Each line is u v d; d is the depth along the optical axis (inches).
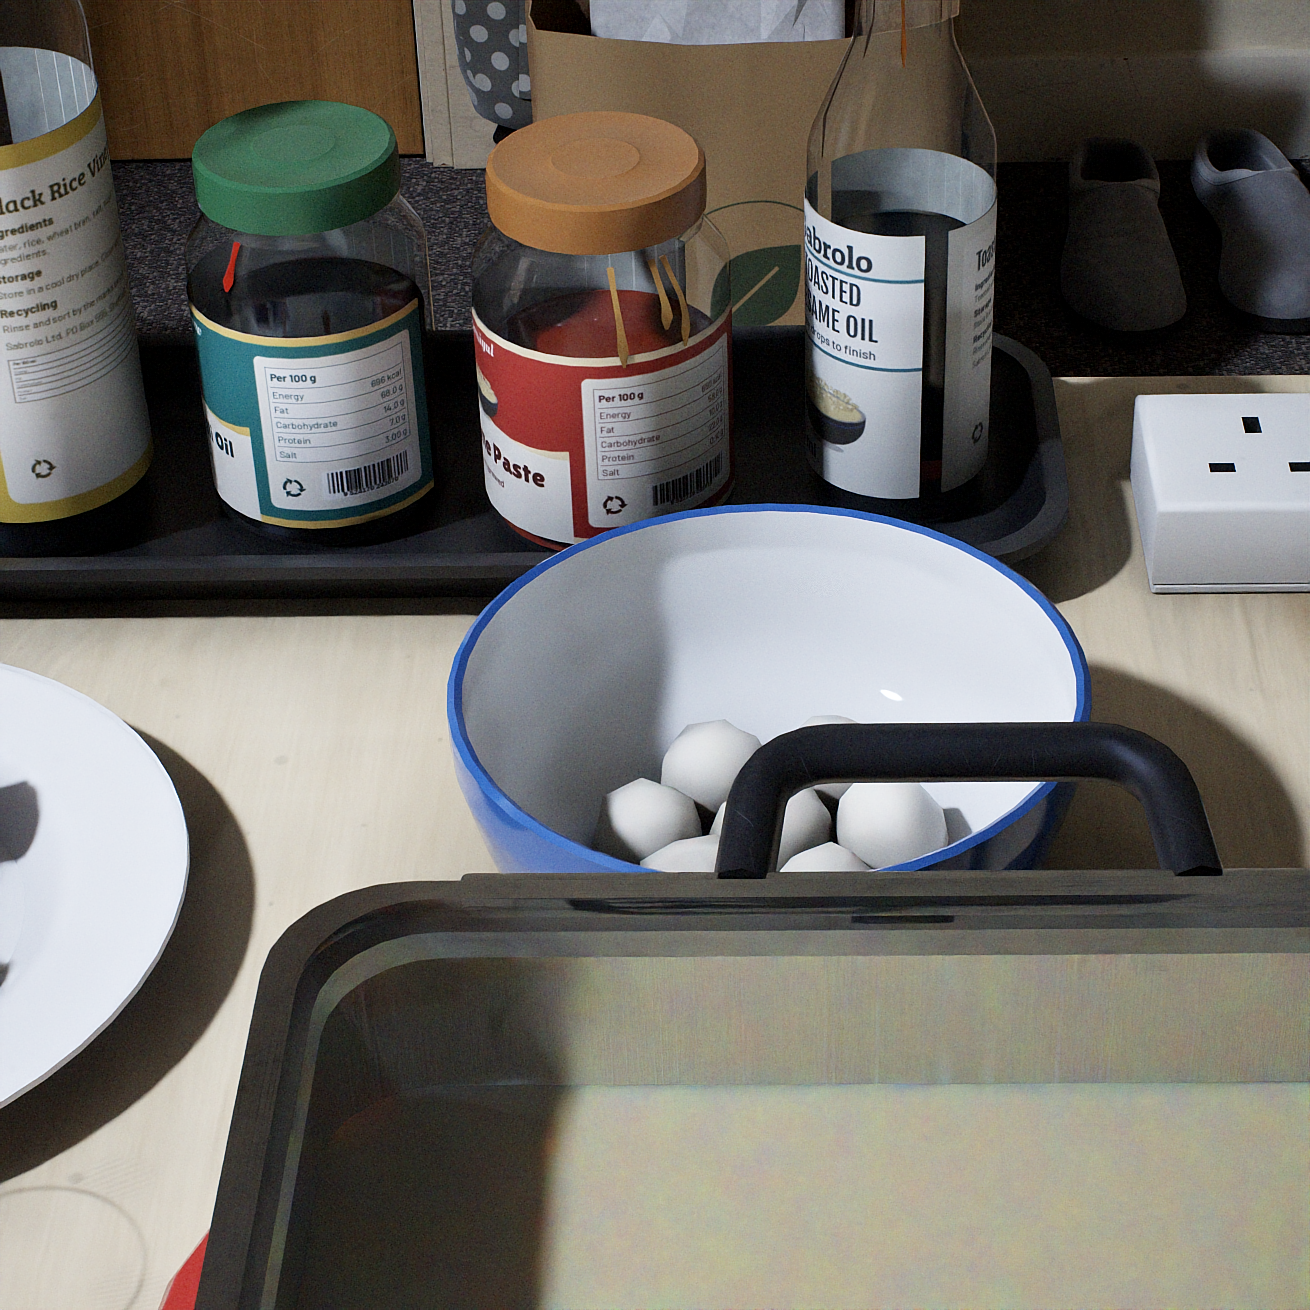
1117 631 32.14
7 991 27.25
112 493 33.43
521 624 28.88
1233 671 31.49
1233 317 94.50
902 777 21.45
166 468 35.16
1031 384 34.66
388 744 30.94
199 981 28.09
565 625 29.37
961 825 28.66
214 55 103.13
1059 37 101.79
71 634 32.70
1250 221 95.23
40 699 30.66
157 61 103.33
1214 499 32.02
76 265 31.72
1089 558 33.26
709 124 75.40
